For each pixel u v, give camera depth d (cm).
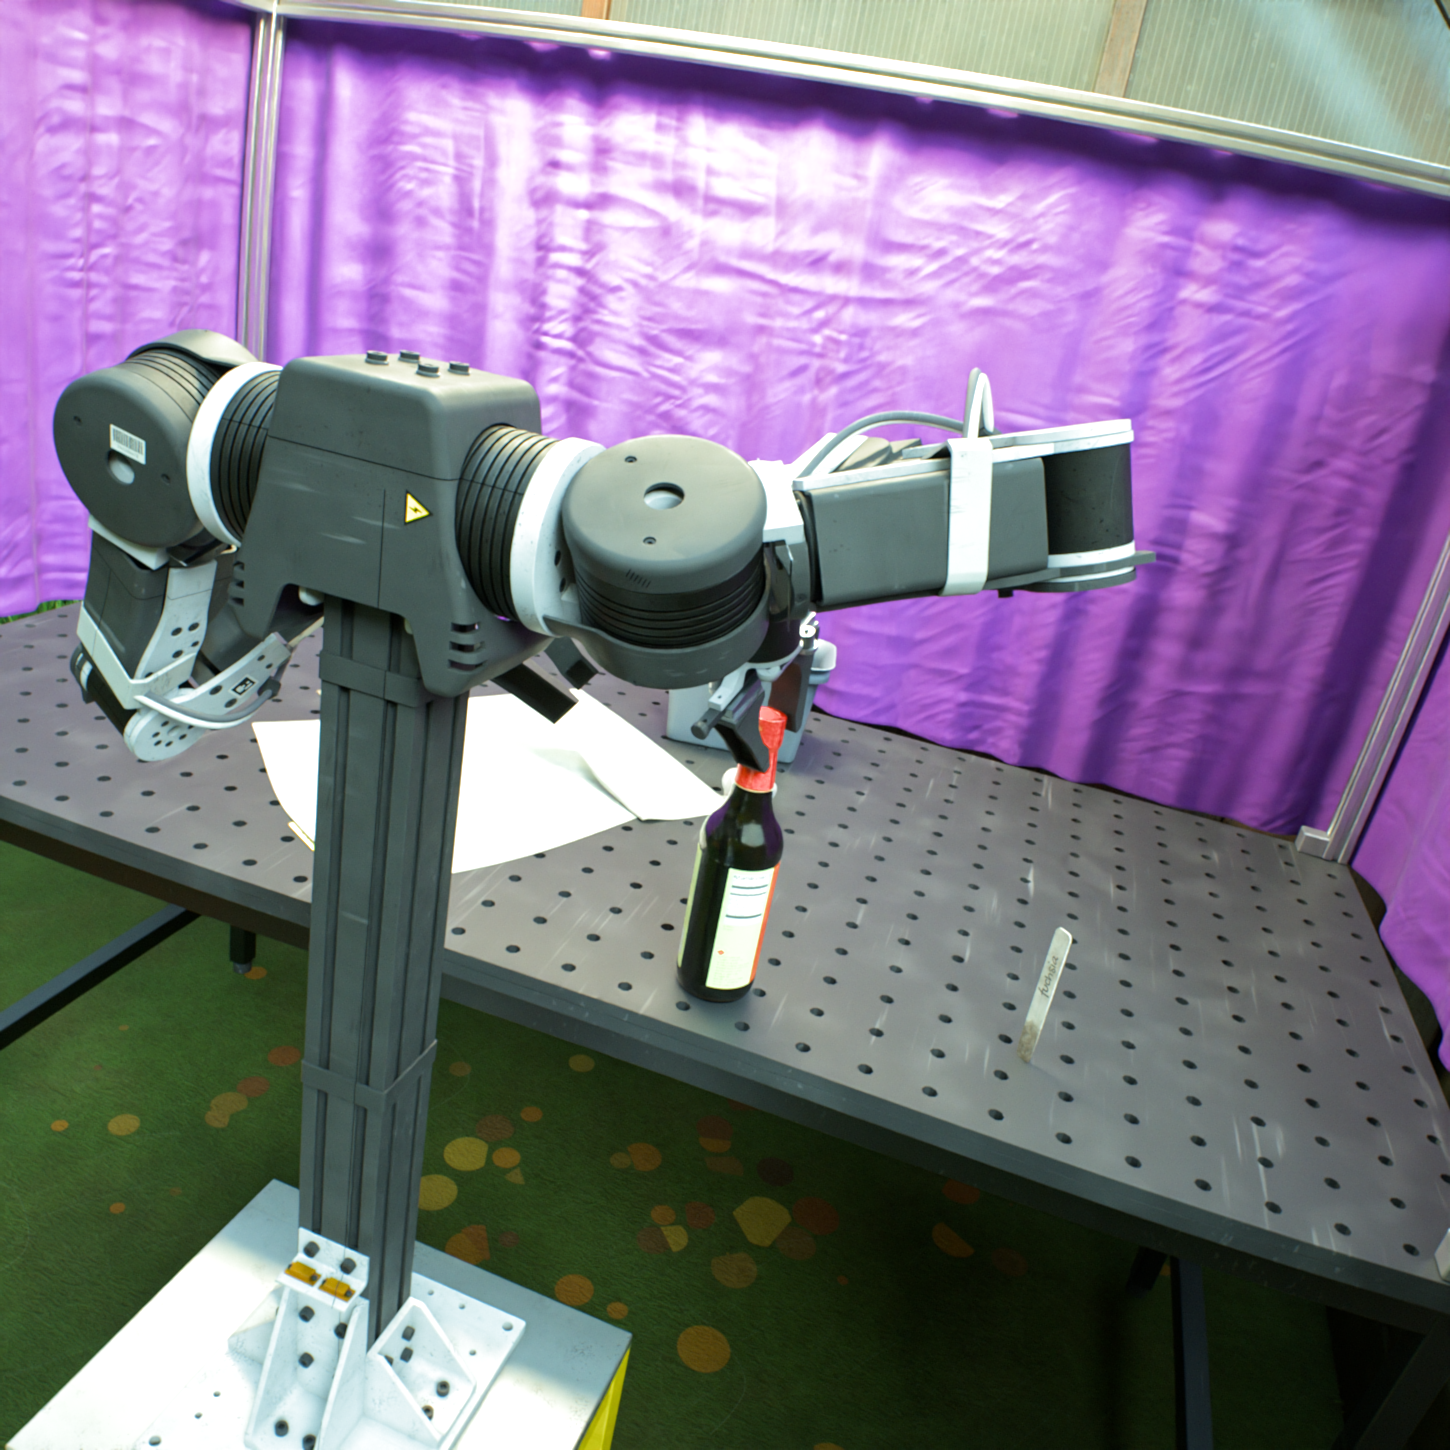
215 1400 84.9
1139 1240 86.9
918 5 151.2
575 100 146.6
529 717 142.8
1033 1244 181.6
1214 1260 85.6
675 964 99.2
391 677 63.3
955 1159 89.3
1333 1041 107.1
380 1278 83.7
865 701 161.7
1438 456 132.5
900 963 105.9
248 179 157.9
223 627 78.8
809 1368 153.9
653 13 161.4
